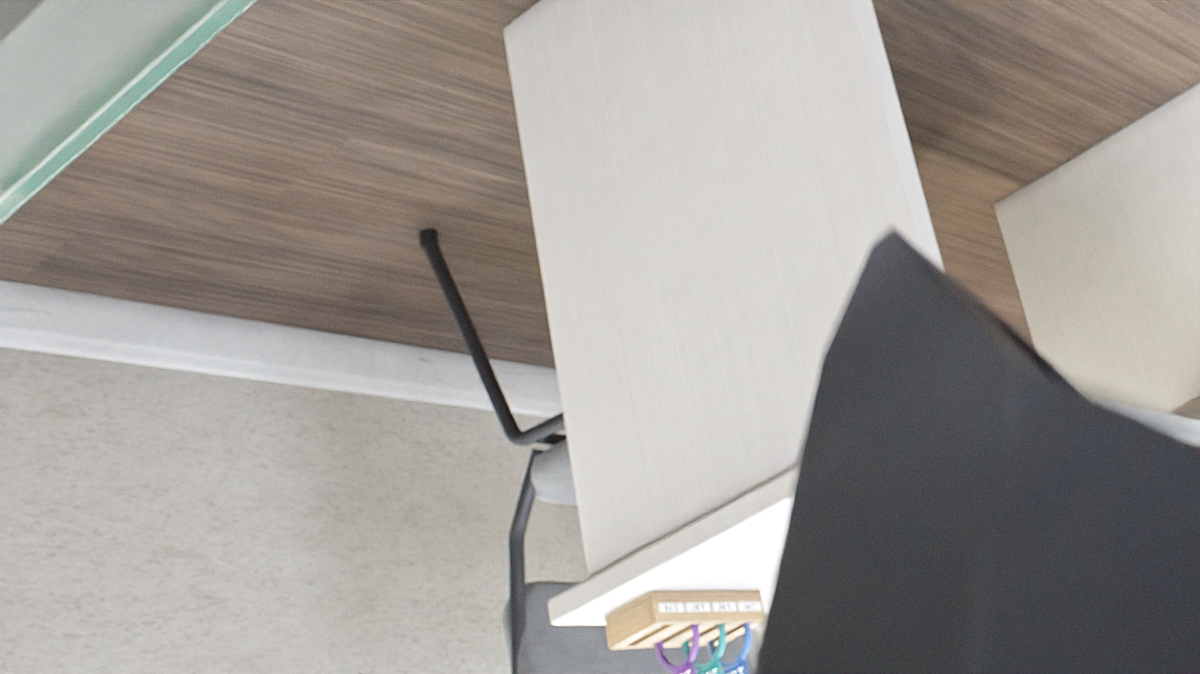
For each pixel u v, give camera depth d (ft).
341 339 8.615
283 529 7.901
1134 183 8.850
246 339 8.165
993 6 7.526
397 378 8.787
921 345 0.197
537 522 9.153
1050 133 8.790
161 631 7.216
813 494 0.177
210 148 6.865
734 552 5.510
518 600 7.190
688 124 5.922
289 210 7.441
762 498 5.235
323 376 8.438
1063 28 7.867
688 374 5.658
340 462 8.320
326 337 8.546
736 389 5.512
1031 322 9.051
